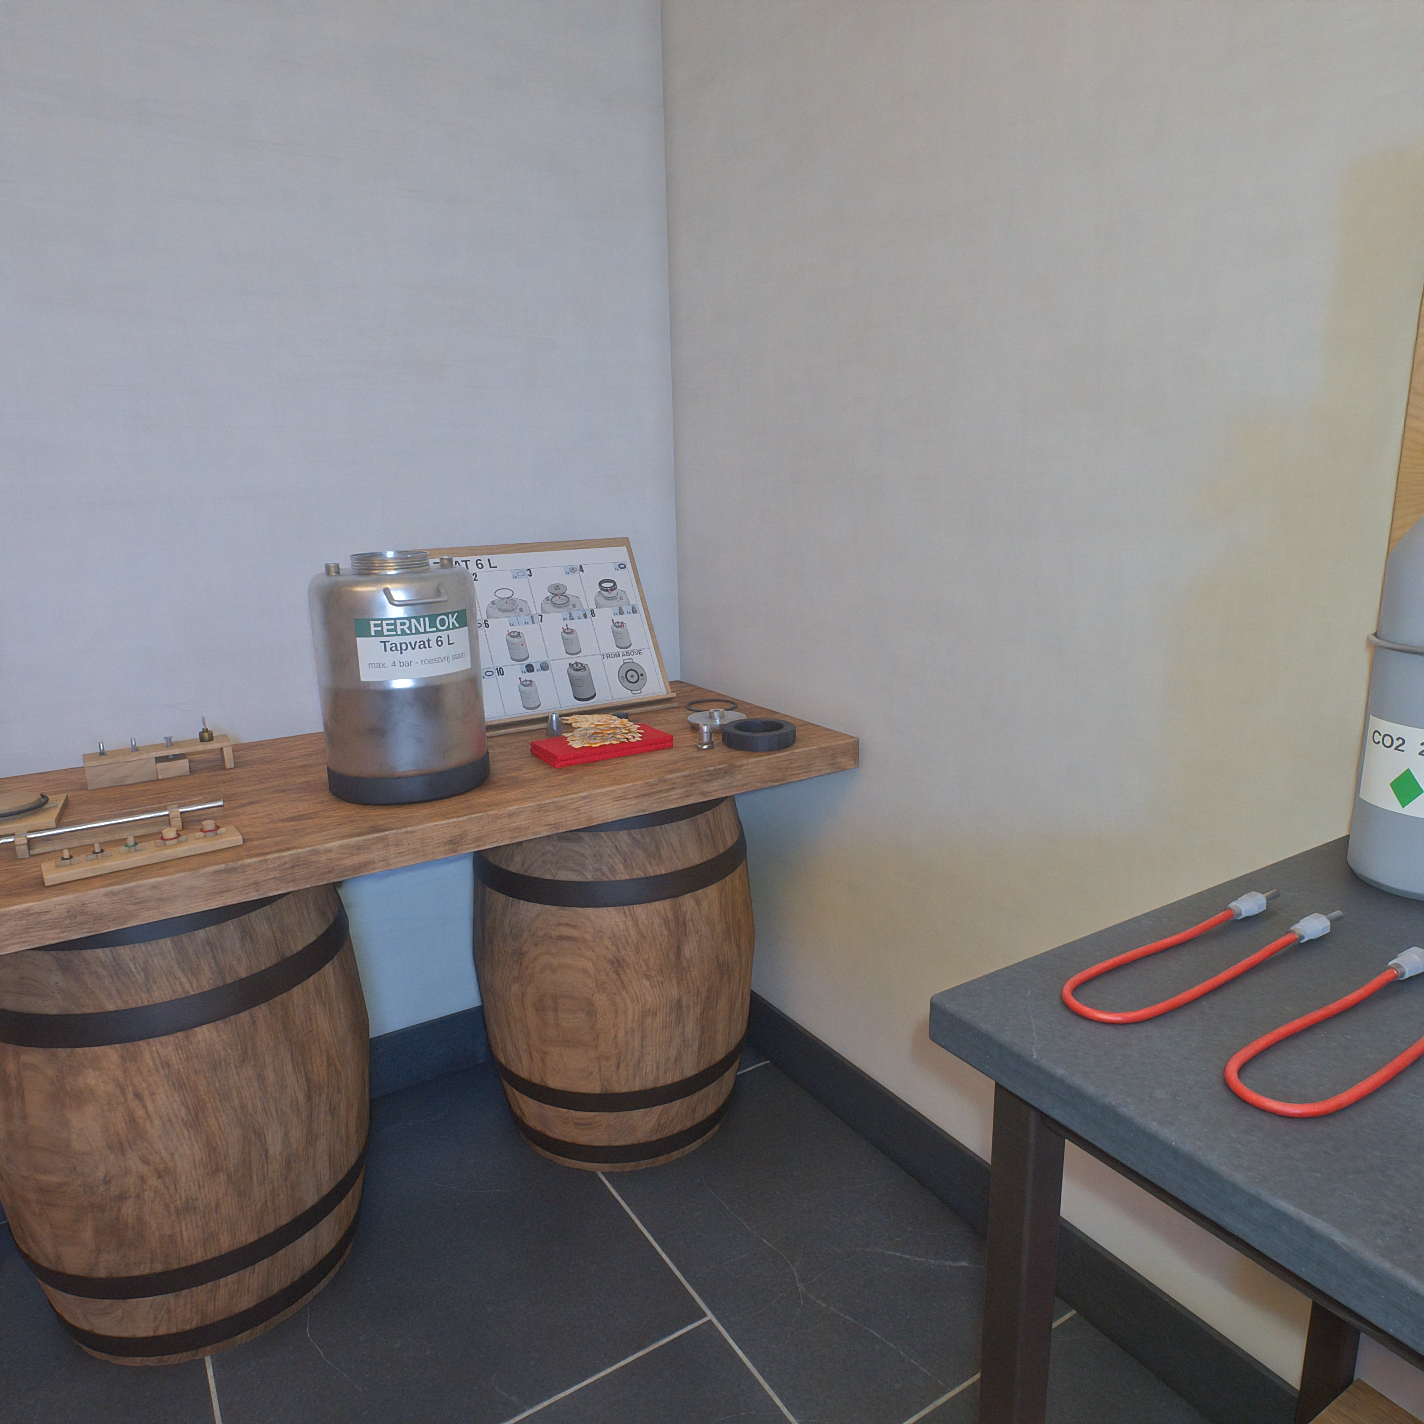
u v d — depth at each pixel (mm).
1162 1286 1294
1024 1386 717
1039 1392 729
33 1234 1284
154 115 1468
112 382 1502
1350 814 1014
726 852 1671
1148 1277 1311
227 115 1515
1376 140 911
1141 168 1103
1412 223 896
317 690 1740
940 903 1545
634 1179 1692
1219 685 1112
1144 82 1086
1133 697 1206
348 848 1227
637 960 1581
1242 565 1071
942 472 1414
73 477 1498
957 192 1321
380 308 1679
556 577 1845
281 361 1616
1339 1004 649
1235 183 1021
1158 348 1116
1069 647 1274
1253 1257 548
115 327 1491
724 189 1750
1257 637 1068
